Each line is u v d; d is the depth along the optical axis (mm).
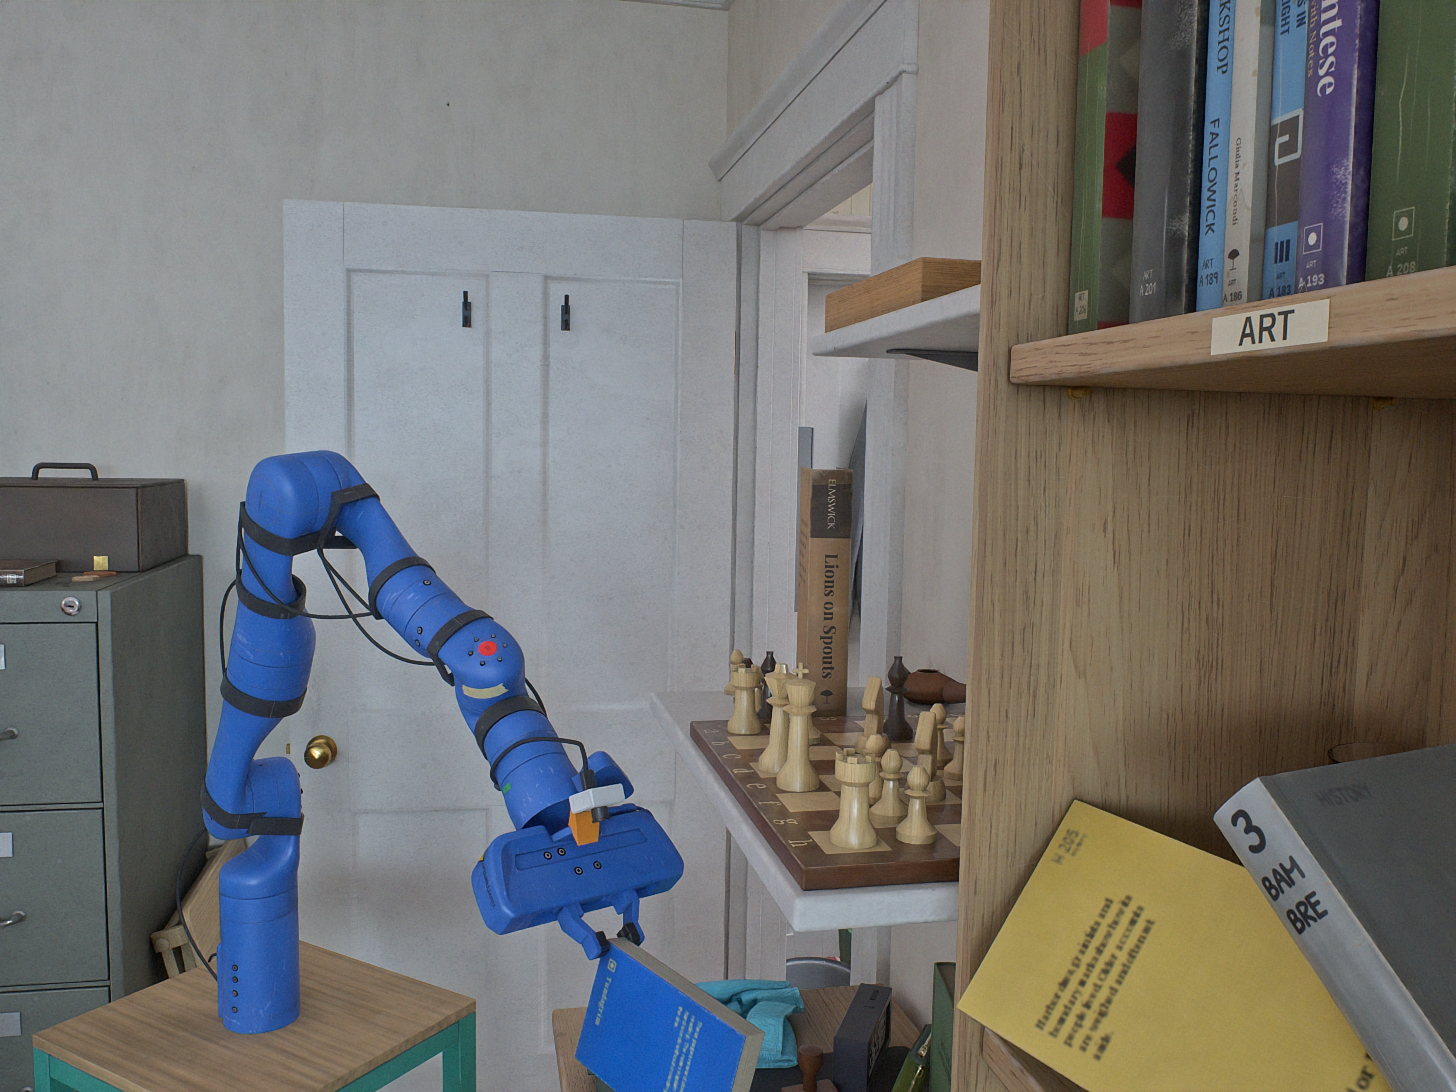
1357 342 351
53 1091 1418
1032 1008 556
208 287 2493
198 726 2487
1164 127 482
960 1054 623
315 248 2346
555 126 2613
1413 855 440
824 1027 1446
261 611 1294
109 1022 1458
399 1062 1432
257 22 2466
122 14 2411
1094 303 558
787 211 2332
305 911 2458
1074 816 604
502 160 2595
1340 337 357
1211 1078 489
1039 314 588
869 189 3286
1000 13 575
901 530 1569
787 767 811
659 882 1094
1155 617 616
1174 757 626
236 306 2508
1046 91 578
